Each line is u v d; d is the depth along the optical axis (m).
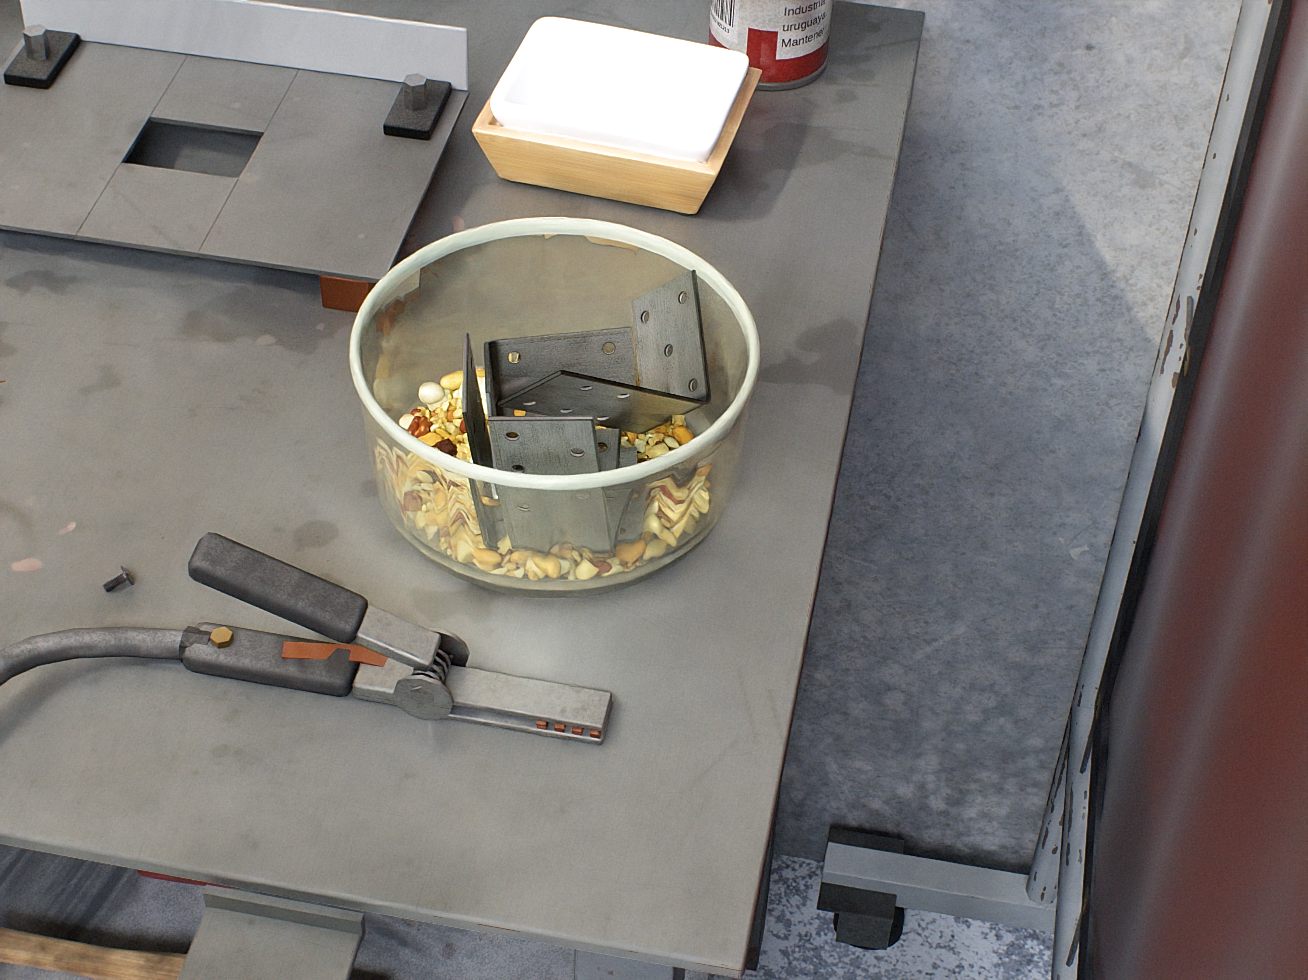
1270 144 1.120
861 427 1.547
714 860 0.830
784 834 1.867
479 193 1.122
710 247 1.097
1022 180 1.386
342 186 1.084
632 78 1.147
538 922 0.807
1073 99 1.340
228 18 1.142
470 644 0.904
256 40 1.148
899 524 1.603
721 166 1.146
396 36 1.131
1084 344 1.463
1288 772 0.814
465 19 1.238
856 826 1.842
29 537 0.938
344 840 0.831
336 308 1.051
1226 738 0.932
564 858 0.828
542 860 0.827
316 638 0.903
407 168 1.097
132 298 1.054
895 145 1.164
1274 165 1.090
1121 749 1.336
